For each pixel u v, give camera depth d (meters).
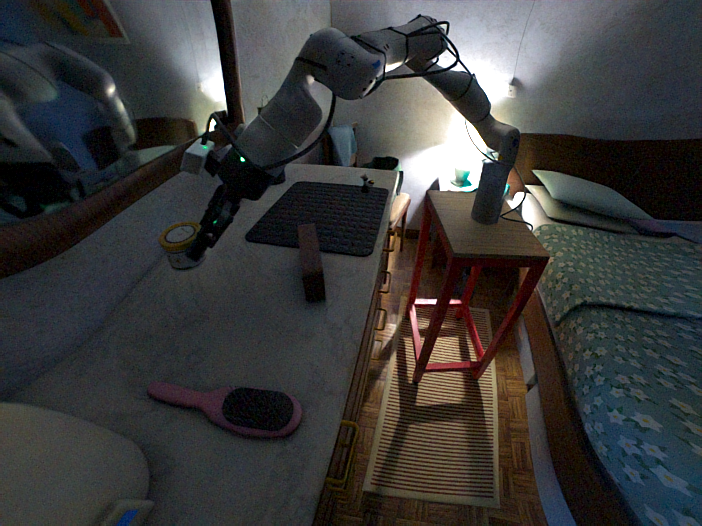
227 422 0.294
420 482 0.888
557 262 1.023
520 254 0.753
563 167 1.482
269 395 0.324
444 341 1.428
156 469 0.249
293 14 0.932
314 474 0.267
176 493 0.233
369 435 1.063
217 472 0.257
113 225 0.444
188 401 0.309
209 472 0.256
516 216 0.936
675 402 0.550
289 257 0.576
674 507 0.472
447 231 0.843
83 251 0.386
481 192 0.837
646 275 0.911
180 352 0.387
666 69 1.135
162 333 0.413
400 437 1.045
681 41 1.090
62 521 0.163
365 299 0.483
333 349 0.404
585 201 1.208
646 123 1.252
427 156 1.774
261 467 0.269
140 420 0.292
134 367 0.356
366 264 0.557
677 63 1.124
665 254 1.034
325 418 0.322
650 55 1.115
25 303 0.320
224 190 0.357
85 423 0.201
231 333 0.422
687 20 1.063
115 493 0.193
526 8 1.092
